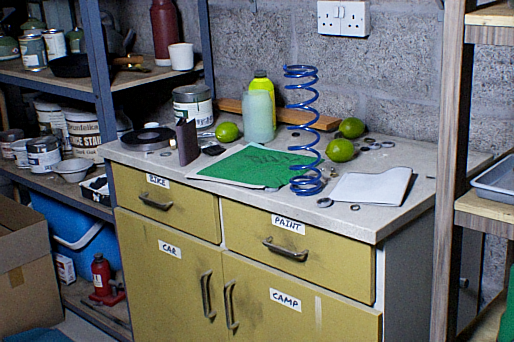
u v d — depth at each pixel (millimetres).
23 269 2181
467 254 1488
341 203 1258
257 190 1347
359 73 1660
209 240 1526
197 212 1524
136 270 1810
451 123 1049
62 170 2093
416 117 1584
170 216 1609
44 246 2210
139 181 1658
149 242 1714
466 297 1539
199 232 1544
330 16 1631
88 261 2367
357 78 1670
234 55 1959
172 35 1957
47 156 2195
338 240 1234
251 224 1399
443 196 1103
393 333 1285
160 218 1644
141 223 1712
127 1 2243
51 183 2137
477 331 1329
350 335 1289
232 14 1911
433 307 1192
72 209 2290
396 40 1556
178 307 1715
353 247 1212
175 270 1668
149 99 2332
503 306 1409
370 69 1633
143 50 2267
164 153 1616
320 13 1650
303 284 1345
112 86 1756
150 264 1746
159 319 1806
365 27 1577
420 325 1374
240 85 1981
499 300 1432
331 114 1767
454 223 1108
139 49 2281
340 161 1463
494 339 1300
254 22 1860
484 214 1062
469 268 1515
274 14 1798
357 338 1278
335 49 1690
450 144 1062
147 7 2178
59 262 2369
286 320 1415
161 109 2300
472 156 1465
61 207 2346
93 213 1972
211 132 1735
